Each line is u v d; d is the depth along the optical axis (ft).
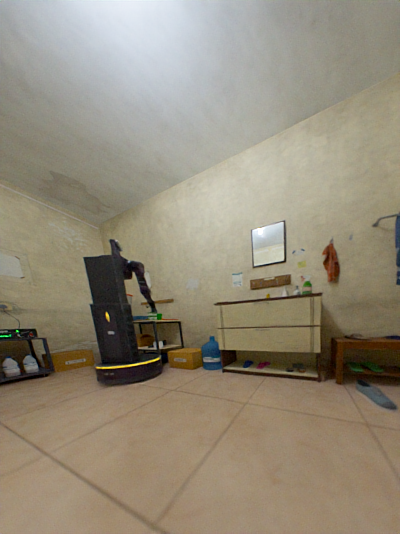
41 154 4.605
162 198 6.077
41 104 3.592
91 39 2.810
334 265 4.214
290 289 4.852
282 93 3.555
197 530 1.179
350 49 3.010
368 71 3.285
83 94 3.462
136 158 4.806
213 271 5.762
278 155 4.385
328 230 4.235
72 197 6.132
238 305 4.366
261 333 4.245
